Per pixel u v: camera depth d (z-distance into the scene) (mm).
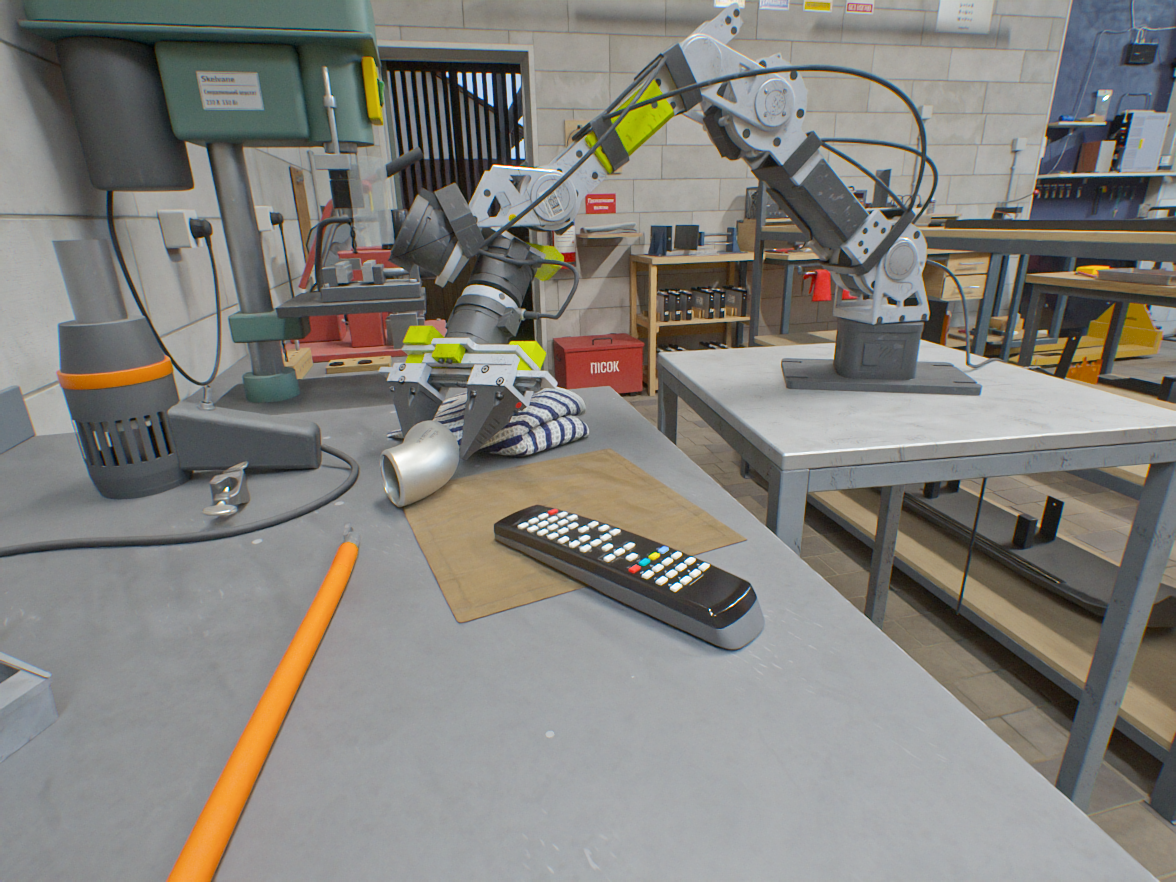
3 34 758
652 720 291
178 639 357
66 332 502
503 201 639
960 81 4294
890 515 1090
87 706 308
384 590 399
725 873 222
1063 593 1521
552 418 632
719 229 4226
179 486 568
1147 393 2755
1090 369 2851
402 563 430
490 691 311
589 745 278
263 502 530
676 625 351
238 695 313
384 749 279
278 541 464
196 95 837
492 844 235
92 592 405
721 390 747
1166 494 621
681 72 570
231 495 500
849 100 4154
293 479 576
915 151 632
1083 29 4490
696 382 785
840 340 768
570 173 550
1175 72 4750
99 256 504
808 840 233
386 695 310
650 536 455
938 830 236
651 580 361
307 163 2702
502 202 639
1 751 276
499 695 308
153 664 337
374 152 3599
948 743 274
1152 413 625
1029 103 4467
